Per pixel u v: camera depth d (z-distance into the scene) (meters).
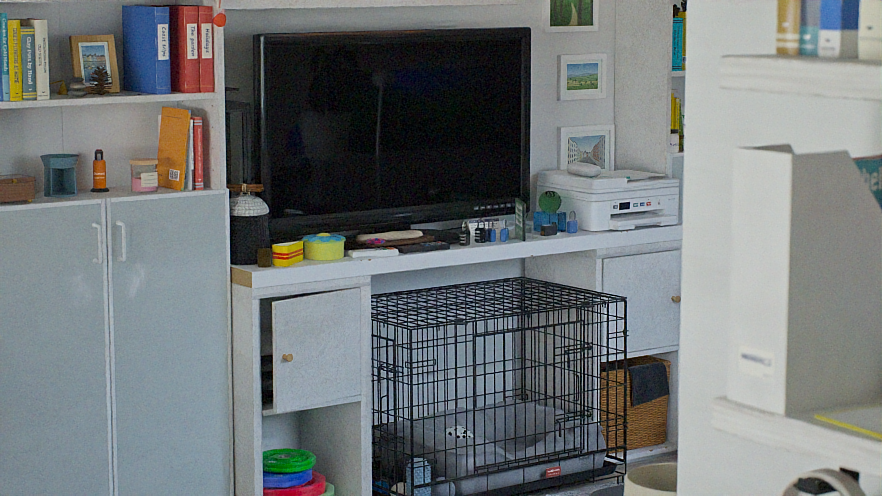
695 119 2.700
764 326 2.255
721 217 2.674
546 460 6.068
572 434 6.194
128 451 5.523
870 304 2.297
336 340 5.740
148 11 5.479
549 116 6.668
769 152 2.223
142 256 5.471
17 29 5.219
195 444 5.651
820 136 2.507
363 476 5.887
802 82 2.158
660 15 6.587
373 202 6.044
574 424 6.110
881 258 2.297
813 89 2.145
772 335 2.245
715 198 2.681
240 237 5.651
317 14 6.064
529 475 6.067
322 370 5.711
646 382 6.536
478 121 6.246
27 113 5.511
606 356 6.174
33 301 5.291
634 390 6.502
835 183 2.238
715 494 2.735
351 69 5.933
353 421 5.897
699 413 2.748
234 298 5.653
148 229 5.471
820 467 2.559
